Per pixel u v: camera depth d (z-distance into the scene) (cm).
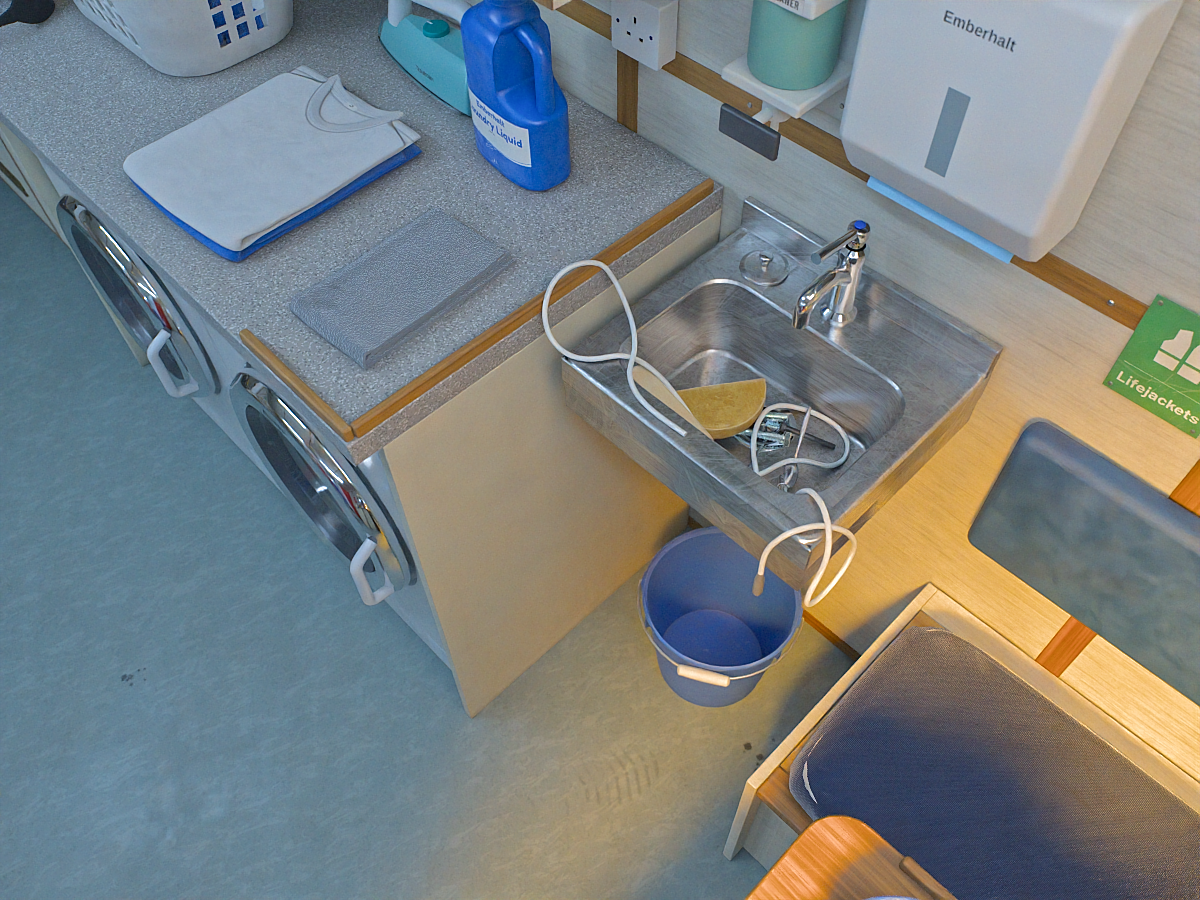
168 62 151.8
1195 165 89.5
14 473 221.3
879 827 128.3
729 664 191.6
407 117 147.8
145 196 137.6
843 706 138.8
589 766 180.5
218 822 175.3
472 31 125.0
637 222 133.1
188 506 215.5
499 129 132.2
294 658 193.8
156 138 145.4
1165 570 113.6
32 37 162.0
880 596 171.5
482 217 134.1
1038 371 116.7
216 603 201.2
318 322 120.1
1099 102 81.3
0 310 251.8
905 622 153.2
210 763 181.6
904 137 96.9
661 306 128.9
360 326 119.5
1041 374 116.6
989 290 115.0
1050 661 146.7
